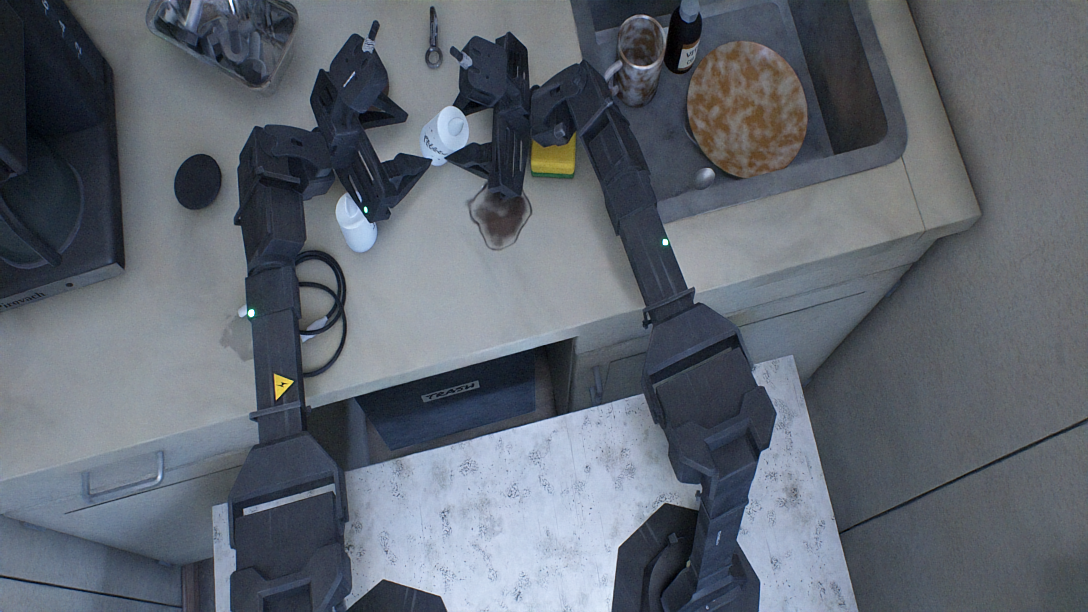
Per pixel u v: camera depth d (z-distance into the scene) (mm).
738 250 1057
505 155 908
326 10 1175
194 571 1813
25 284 1014
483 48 816
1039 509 1046
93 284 1057
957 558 1262
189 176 1070
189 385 1016
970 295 1124
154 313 1044
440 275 1053
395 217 1078
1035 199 966
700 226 1068
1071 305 933
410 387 1468
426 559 1073
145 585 1585
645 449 1110
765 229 1065
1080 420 947
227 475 1266
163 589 1660
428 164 921
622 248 1060
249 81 1124
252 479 676
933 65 1129
